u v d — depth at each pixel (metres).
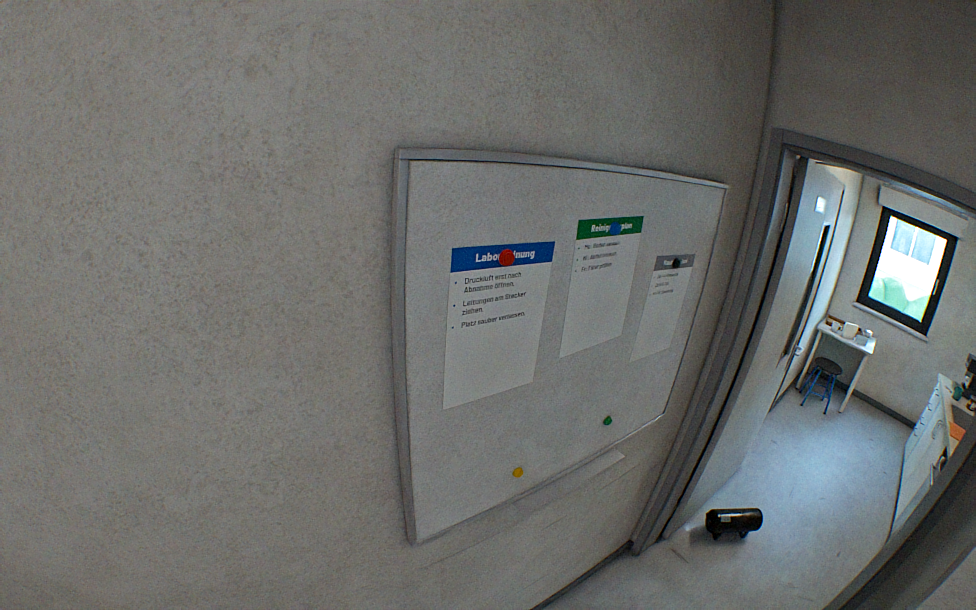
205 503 0.493
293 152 0.426
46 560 0.264
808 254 1.624
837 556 1.770
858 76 0.826
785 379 3.290
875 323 3.385
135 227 0.328
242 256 0.433
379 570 0.817
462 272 0.634
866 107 0.839
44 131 0.197
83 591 0.324
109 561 0.372
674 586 1.745
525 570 1.302
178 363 0.415
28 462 0.253
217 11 0.289
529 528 1.163
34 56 0.142
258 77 0.359
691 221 1.008
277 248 0.459
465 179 0.573
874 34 0.724
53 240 0.251
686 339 1.265
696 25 0.762
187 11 0.265
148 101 0.284
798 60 0.974
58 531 0.293
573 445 1.068
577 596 1.700
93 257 0.298
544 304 0.777
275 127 0.399
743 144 1.091
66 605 0.285
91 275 0.302
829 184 1.546
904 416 3.110
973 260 2.286
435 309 0.630
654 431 1.456
